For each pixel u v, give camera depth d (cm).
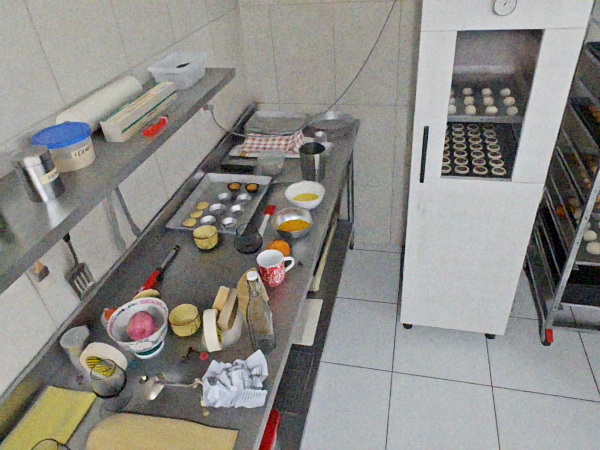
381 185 273.2
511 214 179.8
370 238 297.8
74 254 123.4
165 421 106.9
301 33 232.6
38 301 117.8
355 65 235.8
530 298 249.8
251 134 230.0
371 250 292.9
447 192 180.4
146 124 125.1
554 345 223.5
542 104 153.6
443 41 149.1
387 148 258.5
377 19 220.8
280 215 168.9
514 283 198.7
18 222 88.1
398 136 252.9
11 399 108.6
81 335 119.2
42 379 117.6
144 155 112.7
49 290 121.2
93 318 135.1
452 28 146.4
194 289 145.2
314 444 190.8
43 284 113.5
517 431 189.6
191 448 100.8
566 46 142.2
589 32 204.7
